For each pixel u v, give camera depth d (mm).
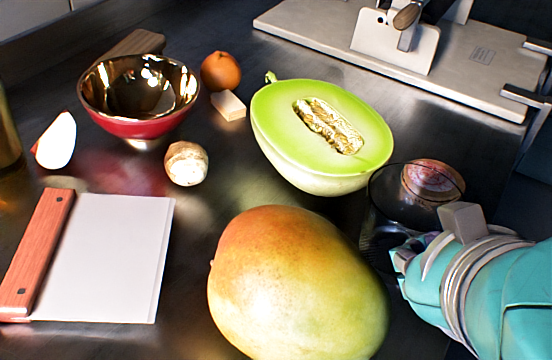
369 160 517
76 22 726
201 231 520
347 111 579
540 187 1955
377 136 549
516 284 146
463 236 255
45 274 452
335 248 377
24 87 677
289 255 363
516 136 699
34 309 426
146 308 436
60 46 719
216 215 539
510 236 234
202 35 829
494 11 1015
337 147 535
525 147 768
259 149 627
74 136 557
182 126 646
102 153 595
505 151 671
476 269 221
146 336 429
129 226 502
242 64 773
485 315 182
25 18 693
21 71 679
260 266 361
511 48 863
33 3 694
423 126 696
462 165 640
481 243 235
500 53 845
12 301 419
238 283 363
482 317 184
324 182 503
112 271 461
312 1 931
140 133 563
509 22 982
